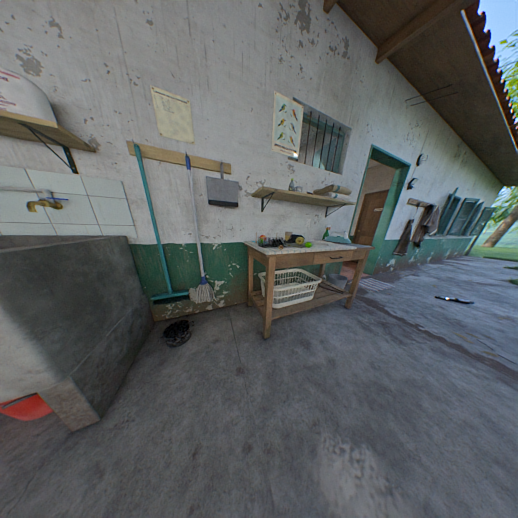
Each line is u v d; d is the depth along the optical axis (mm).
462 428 597
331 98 1183
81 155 728
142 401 650
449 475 480
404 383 766
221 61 831
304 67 1023
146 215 921
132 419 590
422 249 3277
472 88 1449
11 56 570
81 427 557
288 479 462
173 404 643
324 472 477
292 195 1082
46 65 607
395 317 1349
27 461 479
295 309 1121
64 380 477
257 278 1488
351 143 1423
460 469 493
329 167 1614
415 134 1799
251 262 1279
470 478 476
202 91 839
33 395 526
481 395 722
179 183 939
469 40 1076
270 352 926
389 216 2234
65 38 605
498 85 1484
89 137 719
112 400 650
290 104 1063
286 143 1147
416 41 1126
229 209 1132
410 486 457
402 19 1011
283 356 901
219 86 863
